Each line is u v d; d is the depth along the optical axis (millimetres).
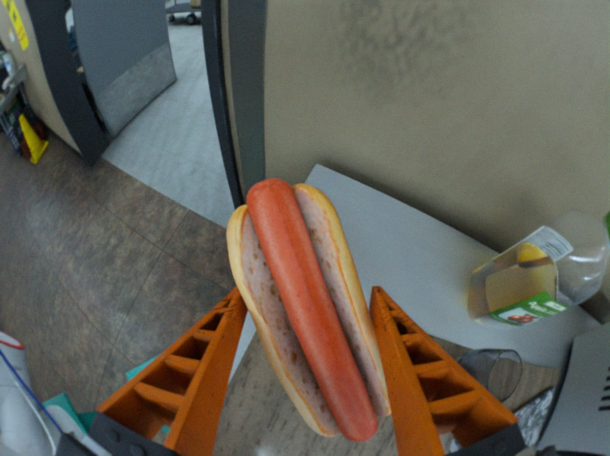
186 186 1383
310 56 287
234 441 219
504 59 176
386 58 251
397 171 393
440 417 50
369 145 376
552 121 190
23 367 86
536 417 223
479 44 180
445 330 319
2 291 639
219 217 1327
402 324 92
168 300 1094
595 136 145
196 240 1253
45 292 891
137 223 1239
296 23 251
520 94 196
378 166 403
